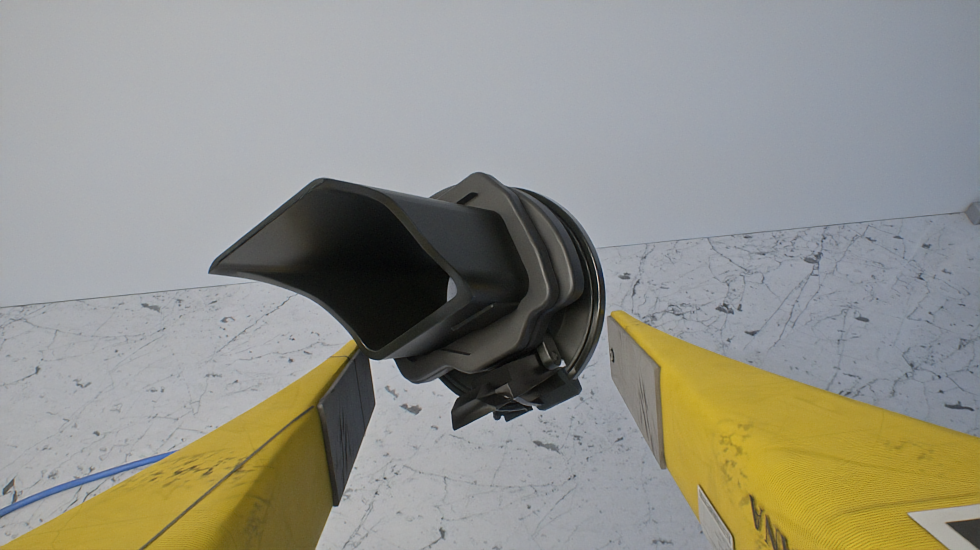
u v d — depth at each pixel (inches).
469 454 20.46
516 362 6.12
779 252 25.24
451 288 8.17
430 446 20.66
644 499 19.45
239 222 22.30
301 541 4.06
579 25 17.71
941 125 22.25
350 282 6.38
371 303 6.50
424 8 16.84
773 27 18.43
